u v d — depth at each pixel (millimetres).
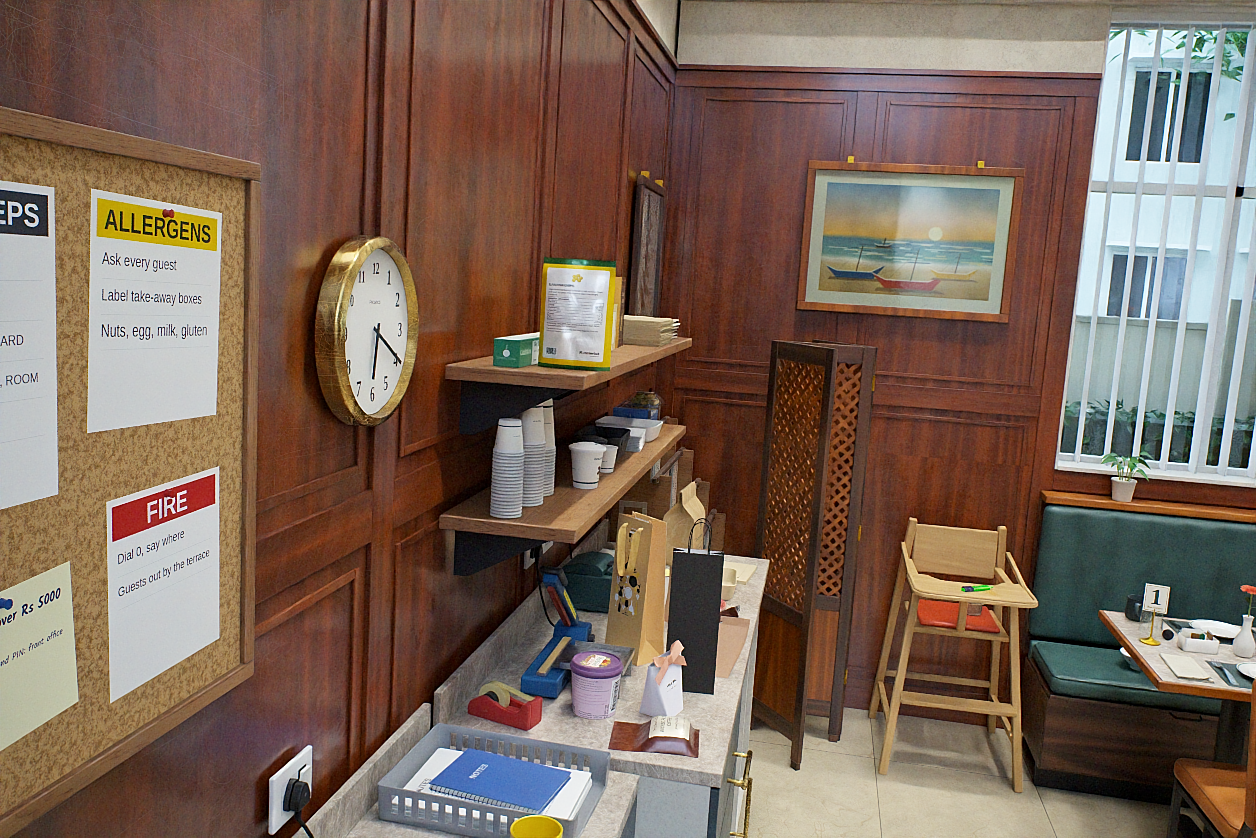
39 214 932
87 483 1026
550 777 1823
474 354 2191
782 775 3872
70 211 971
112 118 1046
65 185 962
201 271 1180
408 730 1898
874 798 3740
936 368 4304
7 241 898
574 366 2051
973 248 4196
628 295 3814
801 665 3876
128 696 1118
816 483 3788
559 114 2659
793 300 4388
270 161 1342
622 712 2208
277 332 1396
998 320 4195
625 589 2512
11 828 954
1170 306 17822
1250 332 7568
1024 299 4203
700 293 4462
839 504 4076
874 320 4331
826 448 3746
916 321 4298
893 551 4430
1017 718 3851
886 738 3922
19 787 970
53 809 1048
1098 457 4353
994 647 4266
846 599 4102
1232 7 3920
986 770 4017
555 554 3050
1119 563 4090
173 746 1243
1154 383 7794
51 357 961
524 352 2044
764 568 3401
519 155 2378
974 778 3944
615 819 1771
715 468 4541
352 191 1576
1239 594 4016
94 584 1049
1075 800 3818
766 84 4294
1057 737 3826
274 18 1323
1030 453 4270
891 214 4243
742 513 4541
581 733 2095
